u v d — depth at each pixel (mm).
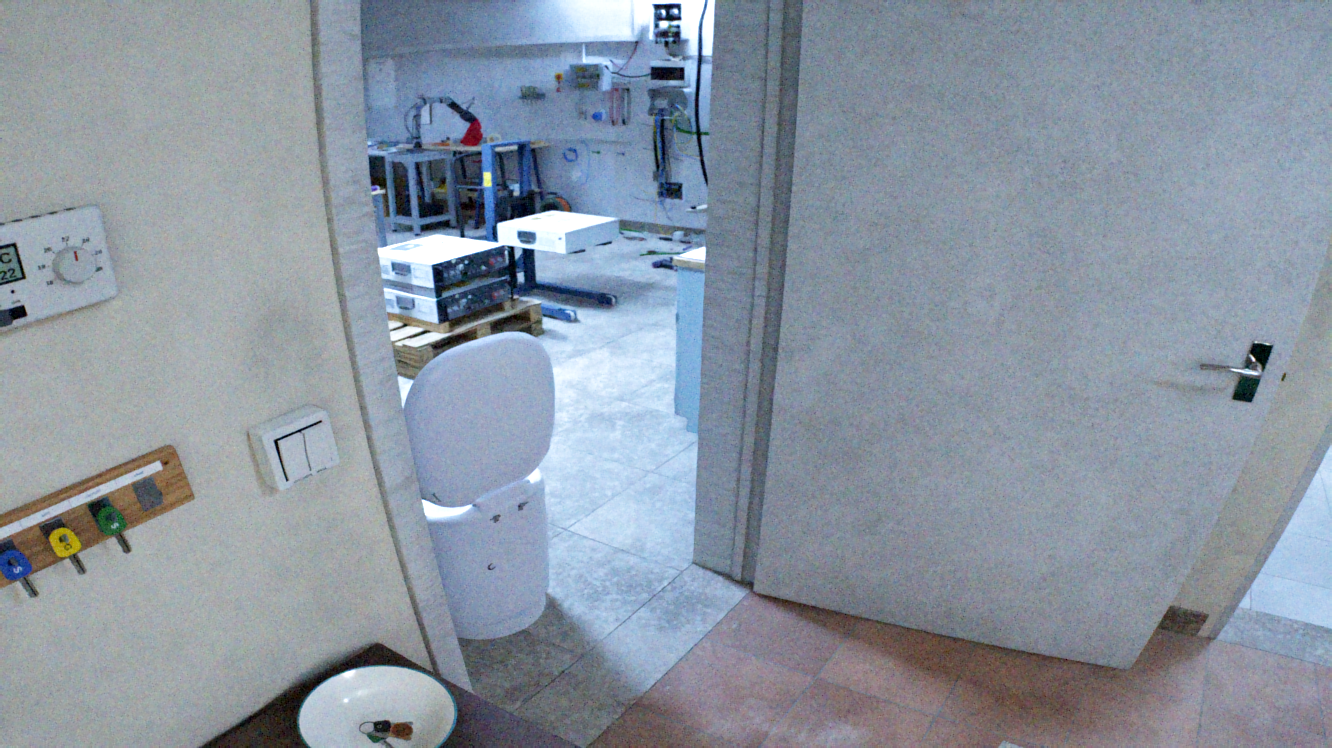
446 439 1536
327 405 795
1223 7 1068
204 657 718
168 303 609
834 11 1348
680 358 2899
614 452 2867
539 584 1948
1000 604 1802
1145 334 1390
